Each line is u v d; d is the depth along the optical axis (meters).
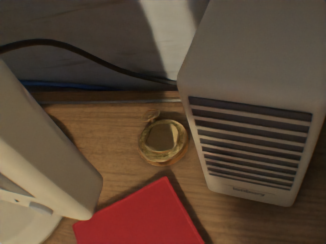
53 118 0.341
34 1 0.266
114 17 0.267
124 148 0.289
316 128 0.126
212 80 0.130
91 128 0.316
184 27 0.260
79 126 0.322
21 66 0.363
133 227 0.233
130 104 0.321
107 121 0.316
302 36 0.131
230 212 0.226
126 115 0.313
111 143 0.297
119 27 0.276
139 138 0.278
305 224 0.203
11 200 0.167
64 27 0.290
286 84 0.118
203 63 0.137
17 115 0.104
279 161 0.157
